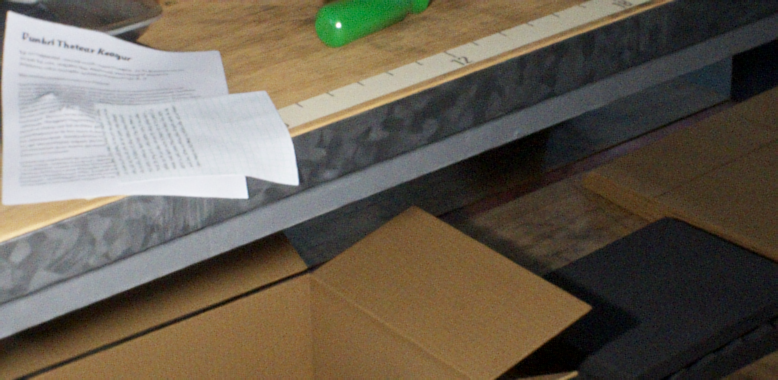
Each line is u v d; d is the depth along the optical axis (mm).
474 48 1576
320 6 1651
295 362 2280
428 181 3105
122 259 1471
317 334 2269
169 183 1398
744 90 3308
